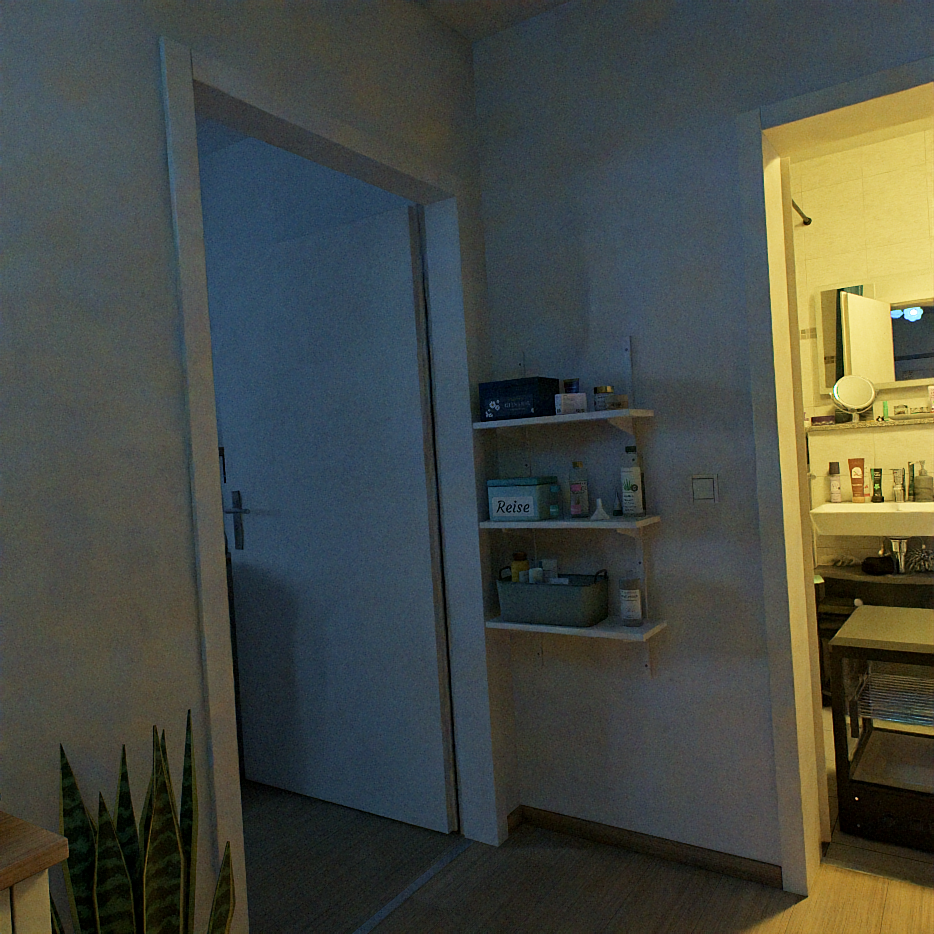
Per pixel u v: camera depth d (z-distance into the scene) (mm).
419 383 2395
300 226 2910
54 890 1243
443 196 2302
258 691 2876
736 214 2024
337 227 2555
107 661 1334
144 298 1427
